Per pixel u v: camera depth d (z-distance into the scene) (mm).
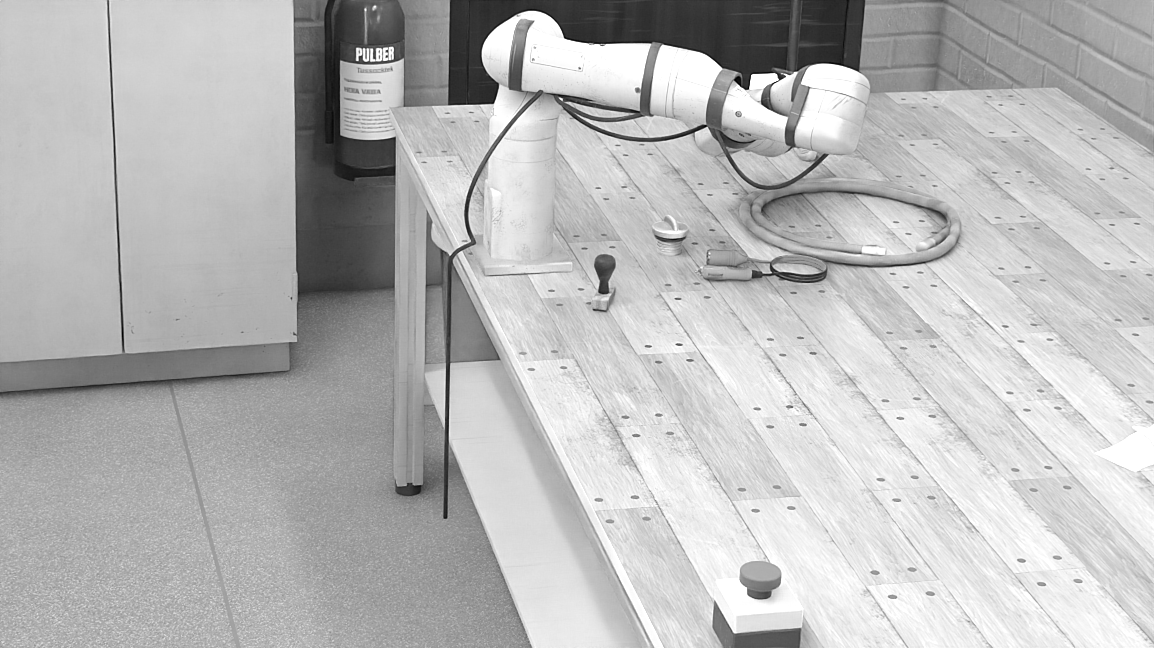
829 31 4902
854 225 3234
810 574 2246
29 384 4271
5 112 4004
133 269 4185
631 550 2279
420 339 3808
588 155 3493
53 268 4142
